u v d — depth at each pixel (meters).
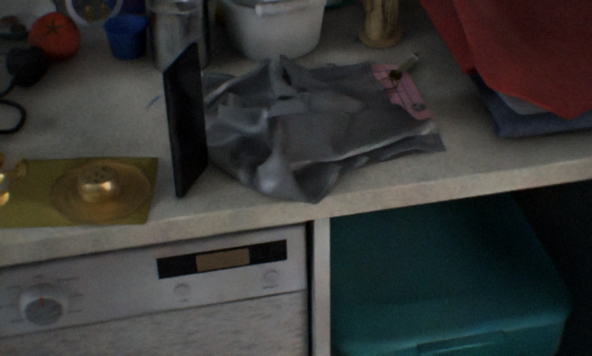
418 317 1.452
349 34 1.440
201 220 1.146
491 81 1.199
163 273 1.236
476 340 1.429
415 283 1.502
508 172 1.193
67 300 1.232
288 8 1.317
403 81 1.338
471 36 1.249
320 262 1.257
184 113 1.121
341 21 1.469
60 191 1.176
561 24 1.305
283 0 1.312
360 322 1.447
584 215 1.724
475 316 1.452
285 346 1.353
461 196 1.200
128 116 1.295
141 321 1.279
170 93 1.083
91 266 1.210
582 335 1.801
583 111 1.190
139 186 1.180
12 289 1.206
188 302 1.271
